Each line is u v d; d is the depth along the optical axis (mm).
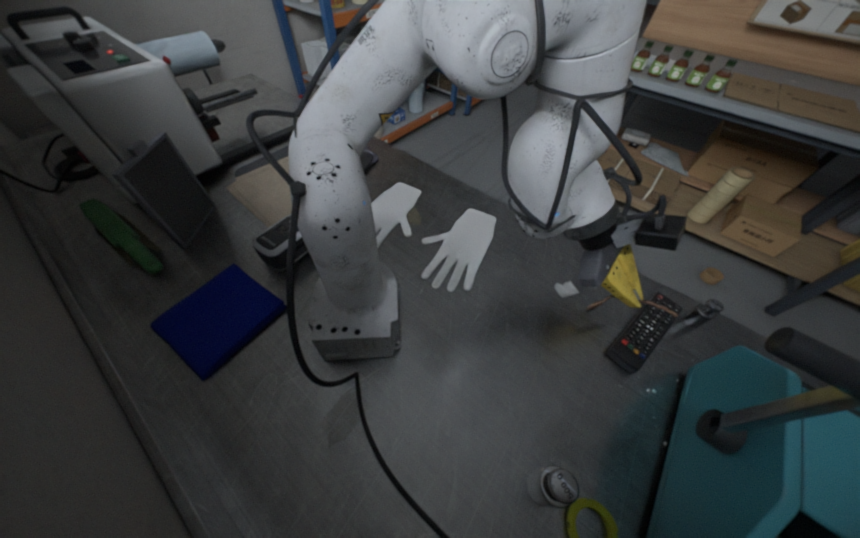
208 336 453
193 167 668
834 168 2338
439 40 224
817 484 238
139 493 271
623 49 234
